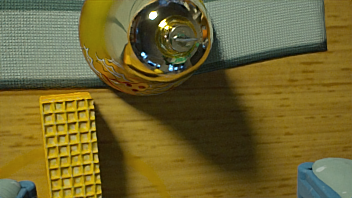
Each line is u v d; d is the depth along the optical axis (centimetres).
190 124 29.7
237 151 30.8
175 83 27.0
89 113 25.6
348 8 31.2
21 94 26.9
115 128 28.6
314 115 31.8
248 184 31.4
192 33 21.1
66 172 25.8
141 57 22.1
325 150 32.5
